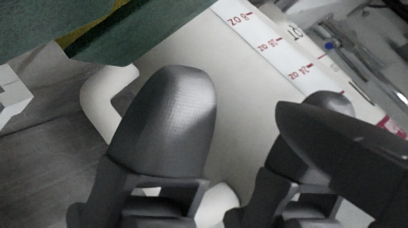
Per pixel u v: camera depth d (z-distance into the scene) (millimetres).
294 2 699
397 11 1666
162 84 158
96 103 341
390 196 122
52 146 469
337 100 186
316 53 523
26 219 399
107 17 246
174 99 156
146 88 161
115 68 363
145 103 158
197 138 158
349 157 133
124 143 159
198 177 161
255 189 190
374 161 127
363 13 1266
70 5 194
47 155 458
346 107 186
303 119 149
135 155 155
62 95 441
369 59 1056
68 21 205
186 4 273
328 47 957
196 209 164
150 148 154
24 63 325
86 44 247
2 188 408
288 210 186
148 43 294
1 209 394
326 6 903
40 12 185
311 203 196
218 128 336
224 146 334
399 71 1320
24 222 396
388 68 1285
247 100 332
